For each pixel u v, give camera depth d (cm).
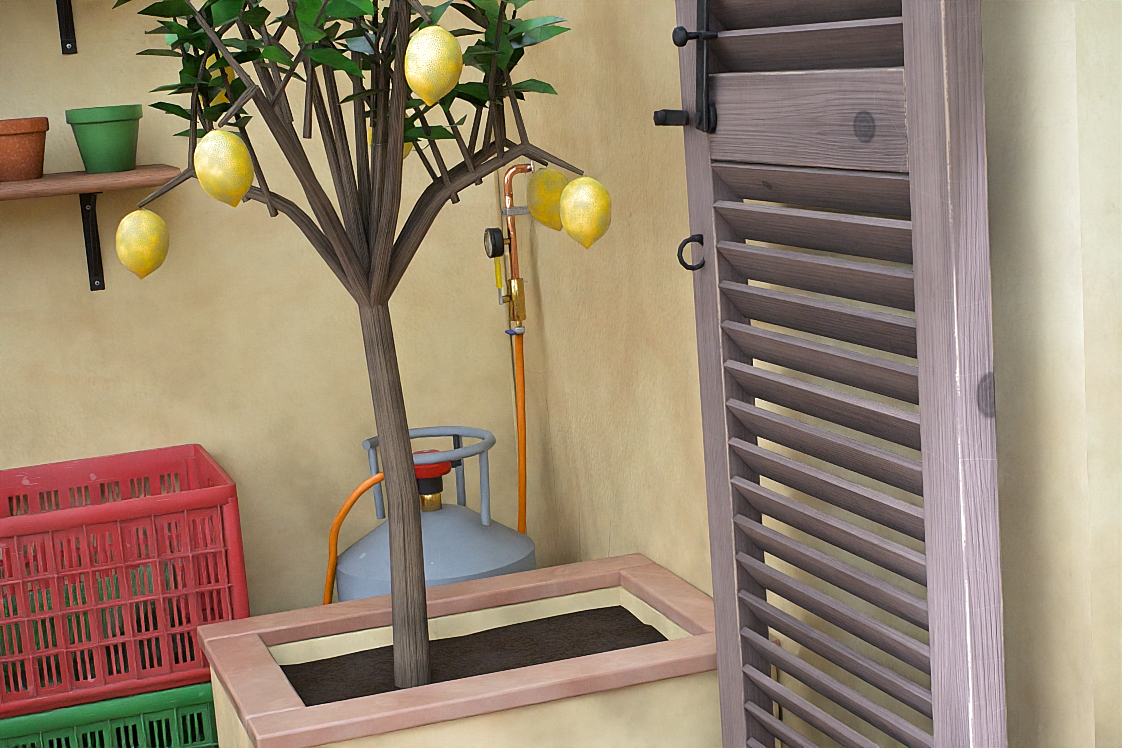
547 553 308.8
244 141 216.1
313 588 306.6
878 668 178.3
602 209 213.5
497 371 311.8
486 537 274.6
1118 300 156.8
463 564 268.6
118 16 284.0
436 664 238.8
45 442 289.3
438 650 242.9
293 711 210.1
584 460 284.5
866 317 170.9
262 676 223.1
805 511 188.1
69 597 280.5
